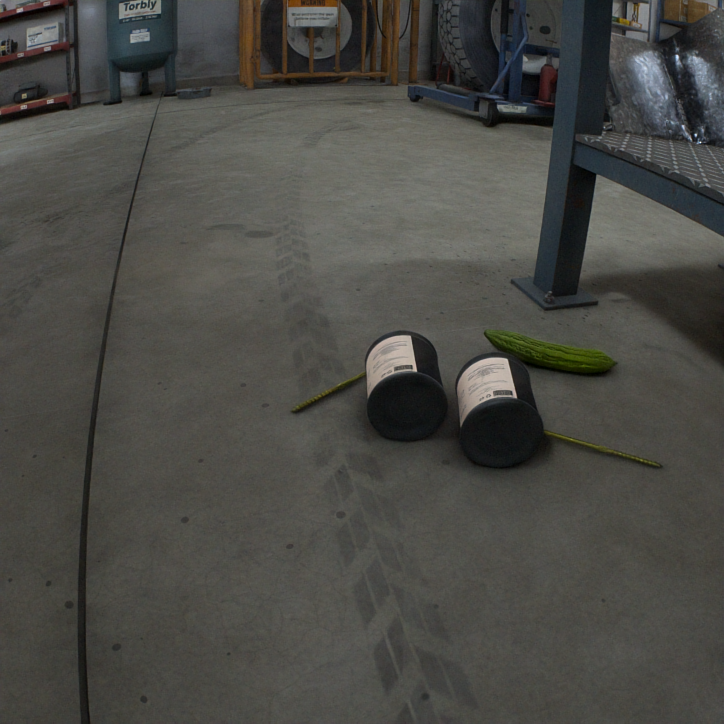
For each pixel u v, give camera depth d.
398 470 0.621
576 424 0.693
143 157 2.046
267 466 0.621
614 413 0.713
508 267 1.116
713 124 2.292
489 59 2.835
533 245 1.233
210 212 1.384
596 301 0.984
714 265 1.223
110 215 1.393
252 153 2.002
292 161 1.875
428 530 0.548
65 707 0.355
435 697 0.394
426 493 0.592
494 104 2.700
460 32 2.722
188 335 0.859
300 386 0.752
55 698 0.360
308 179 1.659
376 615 0.463
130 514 0.547
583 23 0.735
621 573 0.493
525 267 1.120
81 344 0.830
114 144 2.343
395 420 0.650
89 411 0.689
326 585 0.489
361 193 1.533
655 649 0.416
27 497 0.551
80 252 1.168
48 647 0.401
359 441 0.661
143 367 0.780
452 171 1.803
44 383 0.738
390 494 0.590
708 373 0.801
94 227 1.313
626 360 0.828
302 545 0.528
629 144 0.800
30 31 3.660
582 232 0.935
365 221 1.325
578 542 0.530
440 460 0.636
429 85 4.854
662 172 0.671
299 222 1.312
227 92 4.186
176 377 0.761
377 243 1.202
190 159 1.946
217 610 0.459
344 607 0.469
